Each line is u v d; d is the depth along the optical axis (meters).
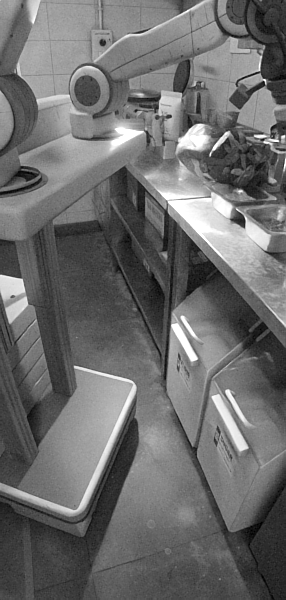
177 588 1.004
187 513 1.191
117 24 2.148
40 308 1.100
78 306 2.144
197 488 1.266
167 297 1.369
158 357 1.816
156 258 1.556
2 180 0.488
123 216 1.918
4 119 0.415
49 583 1.007
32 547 1.087
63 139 0.761
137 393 1.628
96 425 1.229
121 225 2.329
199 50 0.610
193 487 1.270
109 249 2.722
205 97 1.790
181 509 1.203
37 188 0.492
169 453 1.384
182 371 1.270
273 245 0.822
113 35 2.178
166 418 1.520
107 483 1.277
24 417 1.007
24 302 1.134
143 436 1.446
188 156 1.083
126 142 0.744
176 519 1.174
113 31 2.165
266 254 0.840
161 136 1.679
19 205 0.443
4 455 1.119
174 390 1.403
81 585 1.006
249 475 0.866
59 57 2.165
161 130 1.662
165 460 1.359
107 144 0.719
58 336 1.149
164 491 1.257
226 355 1.032
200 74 2.139
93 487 1.050
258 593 0.993
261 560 0.922
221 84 1.932
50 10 2.005
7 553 1.067
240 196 1.063
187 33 0.600
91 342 1.895
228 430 0.896
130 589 1.001
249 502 0.924
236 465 0.937
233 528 1.028
